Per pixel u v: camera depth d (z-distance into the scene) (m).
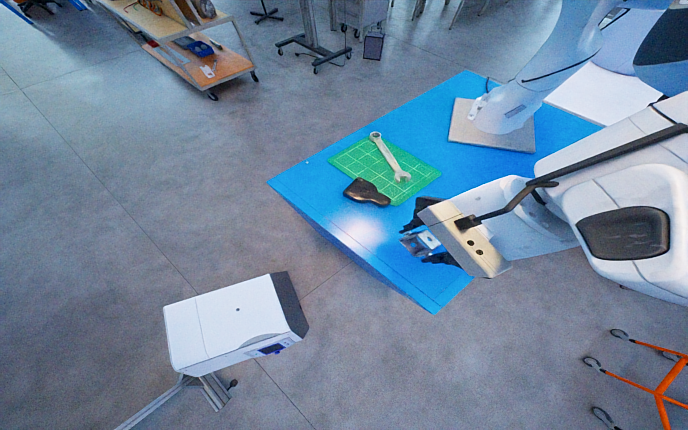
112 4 1.654
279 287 1.072
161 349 1.189
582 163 0.088
